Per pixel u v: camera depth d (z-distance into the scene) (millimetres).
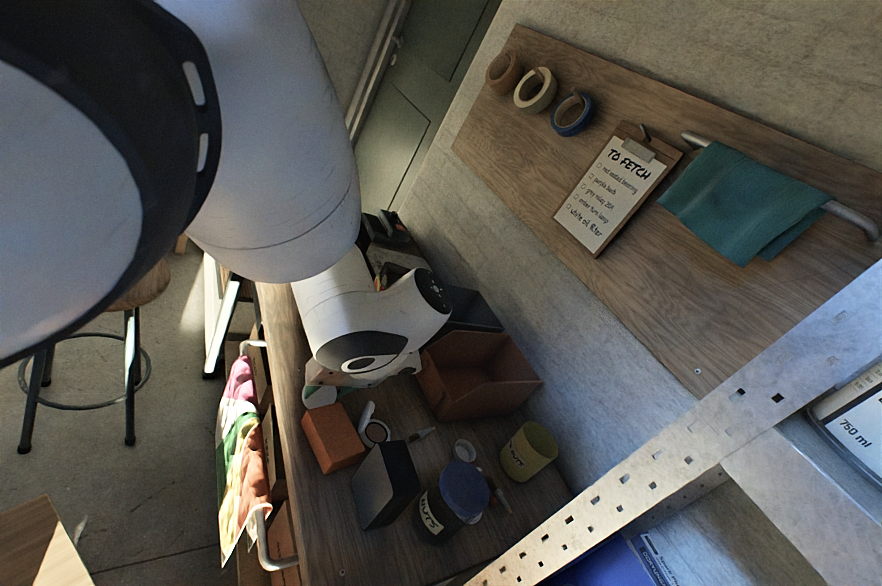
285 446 608
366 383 640
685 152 736
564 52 992
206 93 109
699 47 755
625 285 799
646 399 760
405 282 462
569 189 933
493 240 1146
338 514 566
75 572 494
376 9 1919
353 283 440
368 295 439
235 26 131
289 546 946
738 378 279
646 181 769
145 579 1044
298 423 644
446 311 476
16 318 74
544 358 959
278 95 152
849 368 236
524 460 759
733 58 707
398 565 554
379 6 1916
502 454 807
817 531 241
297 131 166
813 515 244
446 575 577
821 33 615
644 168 776
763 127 645
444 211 1355
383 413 751
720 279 669
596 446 829
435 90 1580
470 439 816
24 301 72
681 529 690
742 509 626
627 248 804
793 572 572
